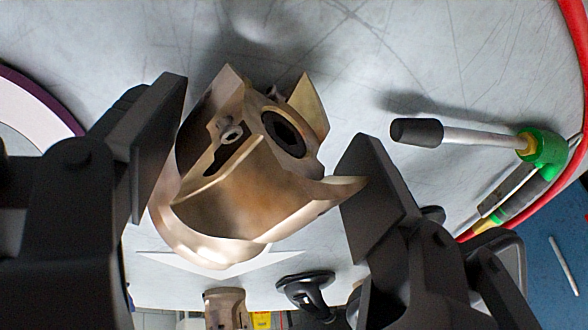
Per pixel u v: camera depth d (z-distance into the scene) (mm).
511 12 79
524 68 103
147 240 162
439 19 81
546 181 174
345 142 123
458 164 160
